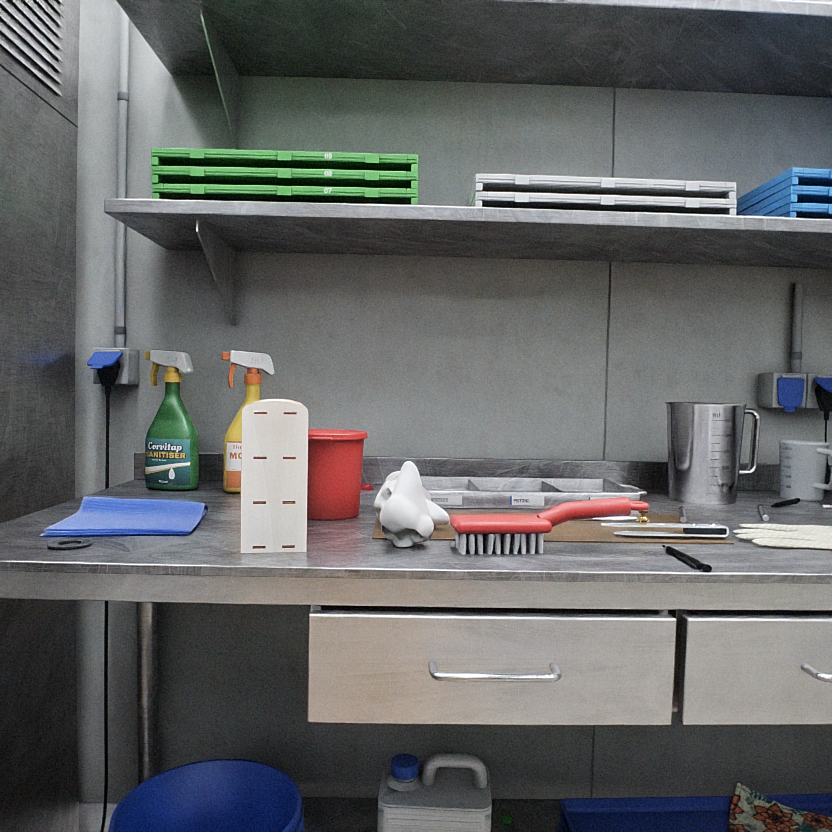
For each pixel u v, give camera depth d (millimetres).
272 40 1306
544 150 1482
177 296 1479
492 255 1458
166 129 1464
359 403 1497
